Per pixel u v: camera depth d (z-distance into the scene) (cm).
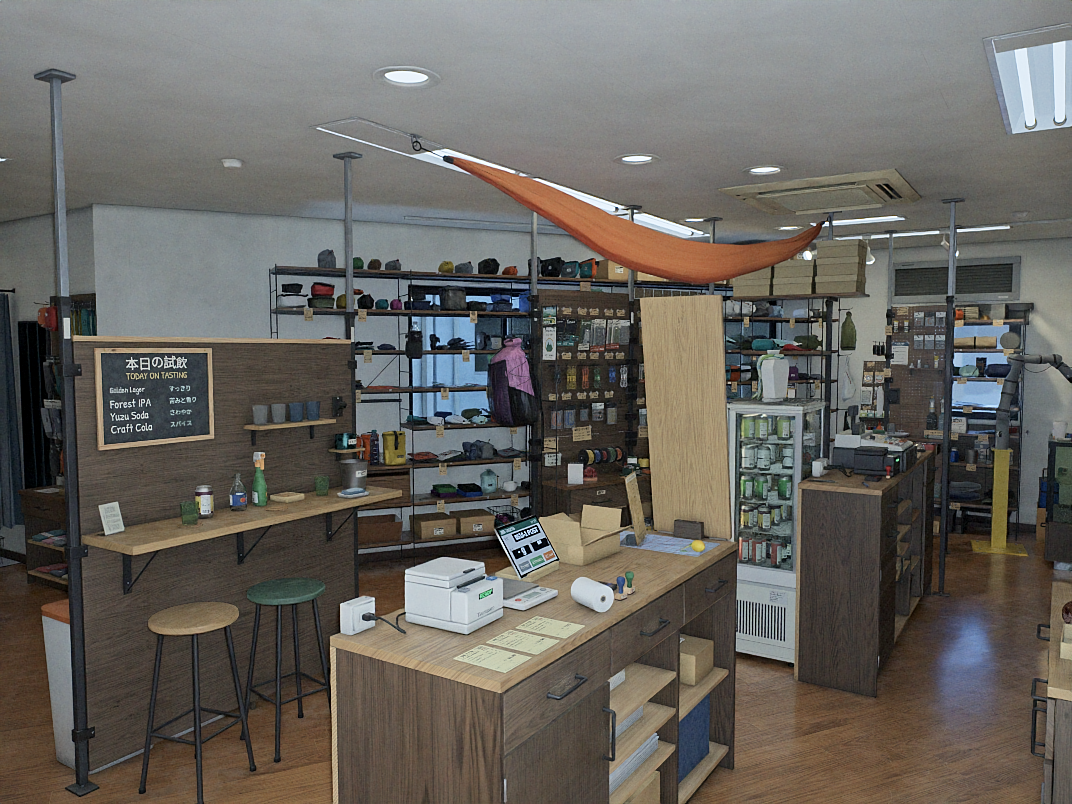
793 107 311.6
